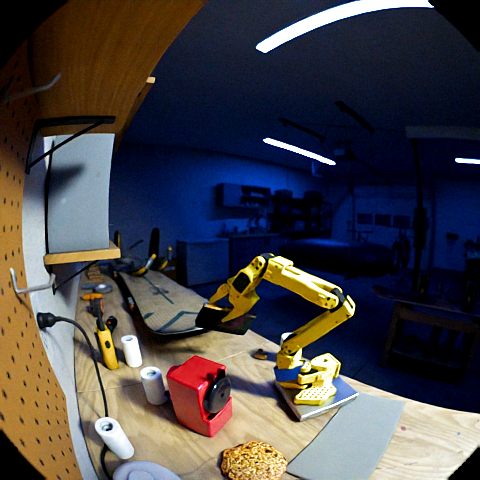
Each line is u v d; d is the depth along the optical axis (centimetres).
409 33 67.3
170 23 10.4
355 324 261.3
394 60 113.6
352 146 398.9
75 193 38.6
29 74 7.2
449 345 118.2
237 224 550.5
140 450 23.3
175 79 187.0
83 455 15.3
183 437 29.0
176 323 65.6
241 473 20.7
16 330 11.2
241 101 253.4
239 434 31.0
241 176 542.6
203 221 495.2
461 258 413.2
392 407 31.0
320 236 690.5
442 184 443.4
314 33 110.9
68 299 63.0
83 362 44.6
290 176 645.8
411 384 127.3
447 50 56.7
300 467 22.0
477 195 348.7
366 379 152.2
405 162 429.3
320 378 38.6
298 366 38.9
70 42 7.5
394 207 580.5
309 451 25.5
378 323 254.9
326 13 79.7
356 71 153.8
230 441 29.2
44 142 27.0
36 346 15.7
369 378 152.5
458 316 217.6
